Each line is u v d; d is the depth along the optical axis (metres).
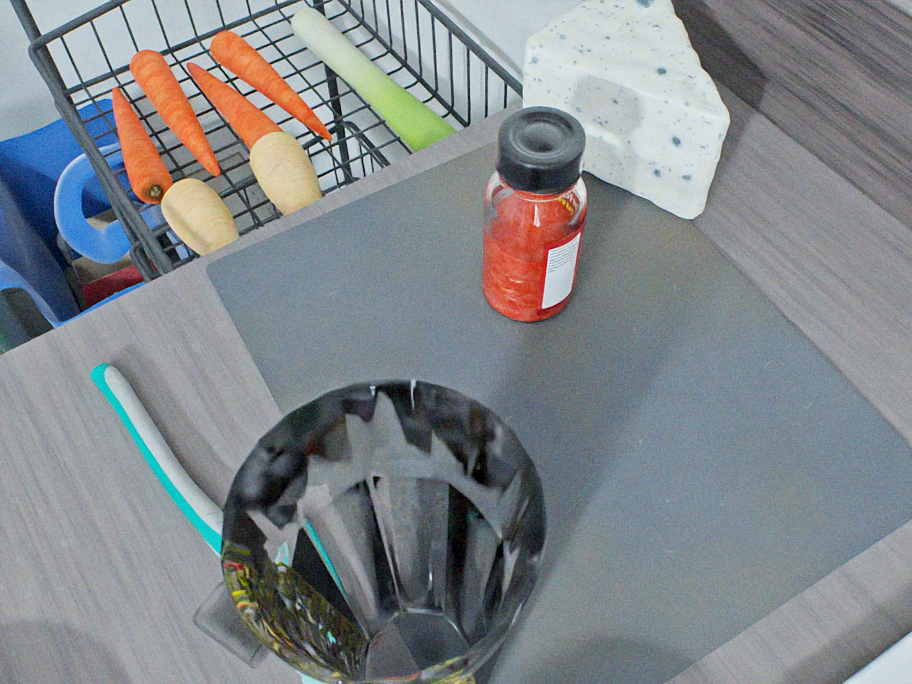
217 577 0.359
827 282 0.439
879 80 0.428
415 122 0.773
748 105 0.511
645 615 0.345
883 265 0.444
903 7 0.400
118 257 1.303
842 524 0.365
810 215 0.463
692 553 0.359
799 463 0.381
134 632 0.347
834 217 0.462
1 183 1.412
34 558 0.364
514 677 0.333
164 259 0.659
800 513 0.368
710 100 0.410
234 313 0.430
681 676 0.335
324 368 0.411
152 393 0.408
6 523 0.373
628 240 0.452
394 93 0.796
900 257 0.447
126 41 1.501
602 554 0.359
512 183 0.355
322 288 0.438
